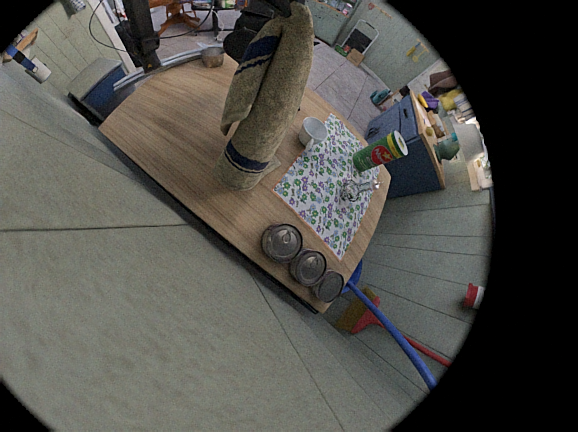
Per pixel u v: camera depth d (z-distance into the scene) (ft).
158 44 0.799
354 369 0.368
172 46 3.515
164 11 3.878
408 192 1.817
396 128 1.566
